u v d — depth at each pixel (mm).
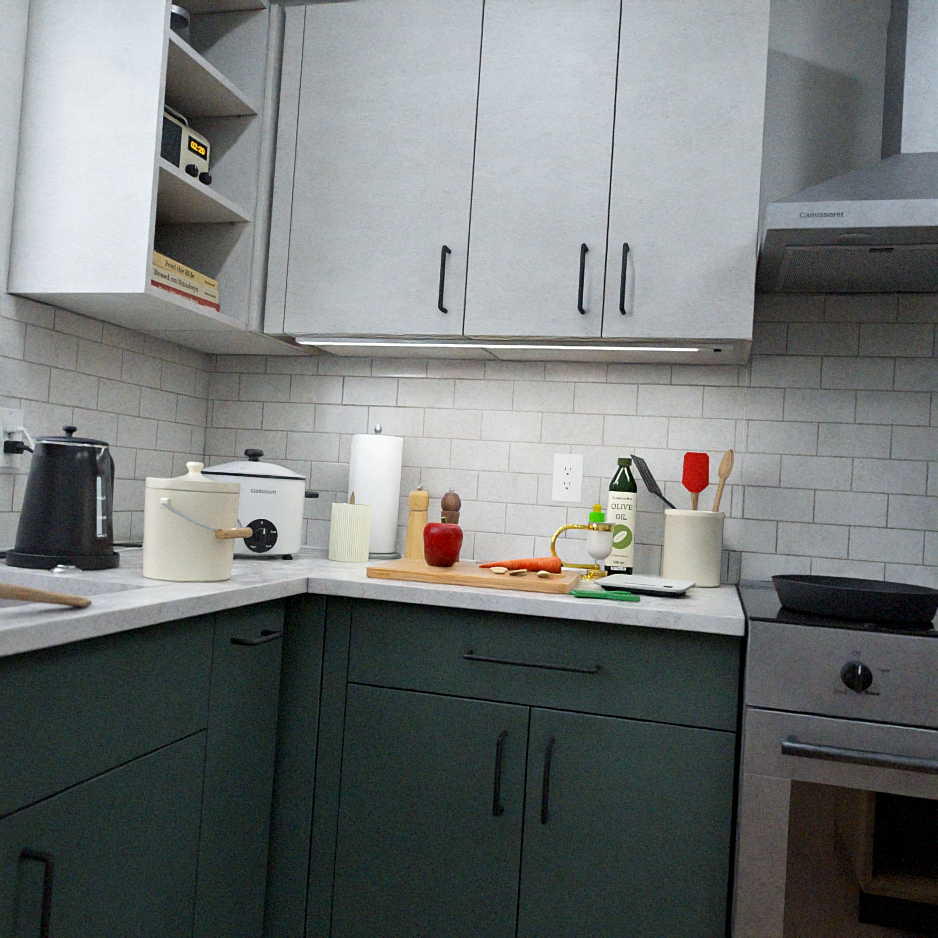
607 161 1805
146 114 1646
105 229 1659
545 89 1847
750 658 1388
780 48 2043
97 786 1131
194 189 1782
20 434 1749
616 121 1804
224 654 1414
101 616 1068
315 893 1618
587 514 2104
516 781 1526
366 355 2246
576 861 1493
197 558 1416
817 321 1986
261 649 1531
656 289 1767
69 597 1057
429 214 1903
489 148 1873
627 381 2093
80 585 1363
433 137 1908
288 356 2332
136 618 1134
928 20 1733
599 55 1819
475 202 1876
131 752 1196
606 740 1489
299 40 2008
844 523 1952
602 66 1816
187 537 1409
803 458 1981
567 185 1825
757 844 1369
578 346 1850
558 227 1826
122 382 2048
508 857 1524
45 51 1714
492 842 1533
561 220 1825
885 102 1942
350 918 1595
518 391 2163
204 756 1373
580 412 2120
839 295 1985
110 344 2001
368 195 1943
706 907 1434
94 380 1956
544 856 1508
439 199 1898
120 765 1182
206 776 1381
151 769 1241
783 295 2017
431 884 1558
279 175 2006
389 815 1585
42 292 1691
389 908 1577
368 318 1930
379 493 2090
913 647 1327
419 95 1921
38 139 1709
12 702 984
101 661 1126
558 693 1514
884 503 1933
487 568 1783
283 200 2000
